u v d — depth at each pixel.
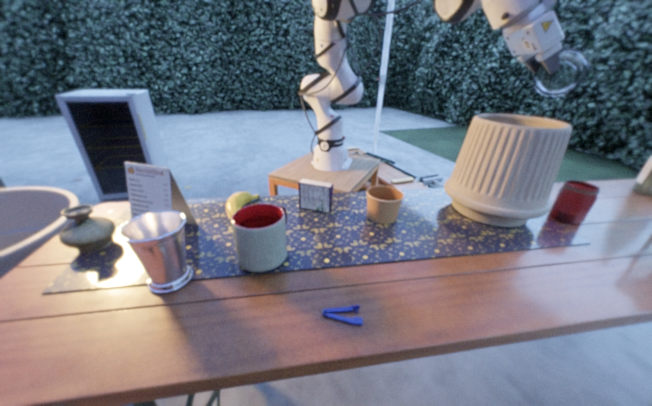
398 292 0.444
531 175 0.557
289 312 0.401
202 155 3.509
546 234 0.611
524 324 0.395
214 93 6.115
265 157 3.513
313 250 0.533
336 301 0.423
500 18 0.496
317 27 0.909
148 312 0.394
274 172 1.161
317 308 0.410
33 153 3.376
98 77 5.211
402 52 7.292
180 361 0.331
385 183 2.296
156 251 0.385
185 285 0.443
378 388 1.028
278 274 0.473
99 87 5.449
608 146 3.909
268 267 0.463
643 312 0.422
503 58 4.826
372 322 0.390
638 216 0.710
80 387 0.302
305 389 1.017
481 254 0.542
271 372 0.328
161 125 5.071
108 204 0.681
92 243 0.490
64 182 2.625
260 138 4.394
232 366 0.328
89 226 0.493
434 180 2.836
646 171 0.830
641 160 3.502
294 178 1.107
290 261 0.501
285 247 0.486
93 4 4.652
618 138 3.636
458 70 5.716
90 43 4.996
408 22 6.984
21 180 2.637
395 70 7.440
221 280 0.456
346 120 6.122
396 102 8.423
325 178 1.117
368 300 0.427
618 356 1.174
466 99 5.431
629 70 3.314
